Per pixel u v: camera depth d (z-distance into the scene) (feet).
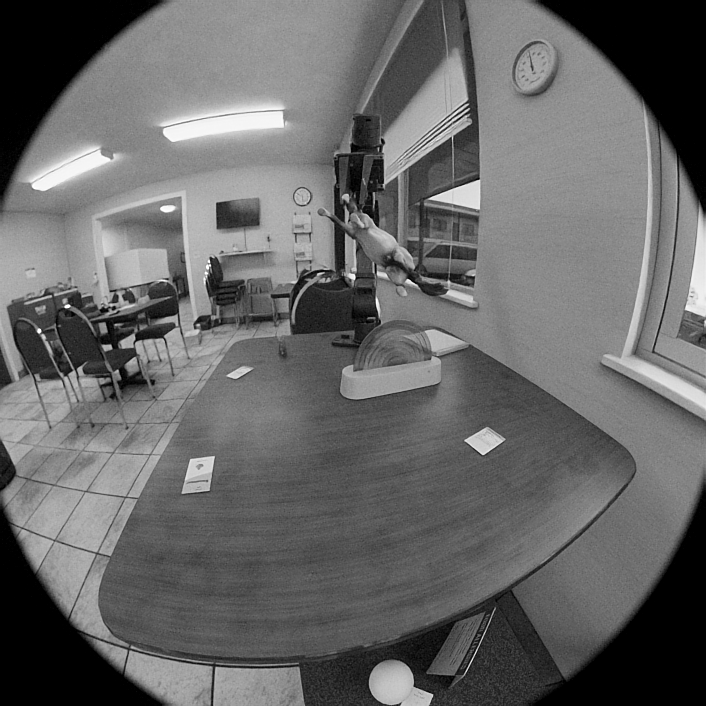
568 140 0.980
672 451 0.578
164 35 1.908
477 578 0.499
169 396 5.811
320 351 2.148
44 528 1.624
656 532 0.551
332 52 3.491
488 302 2.199
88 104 2.520
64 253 8.458
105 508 2.453
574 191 1.078
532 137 1.256
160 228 20.089
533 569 0.479
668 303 0.748
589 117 0.761
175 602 0.399
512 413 1.229
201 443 1.032
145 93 3.258
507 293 1.927
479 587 0.474
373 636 0.394
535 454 0.916
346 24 2.662
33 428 3.415
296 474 0.914
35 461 2.604
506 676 0.528
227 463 0.936
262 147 8.397
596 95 0.642
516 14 0.782
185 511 0.686
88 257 9.316
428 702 0.508
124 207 9.110
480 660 0.646
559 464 0.830
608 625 0.589
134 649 1.007
